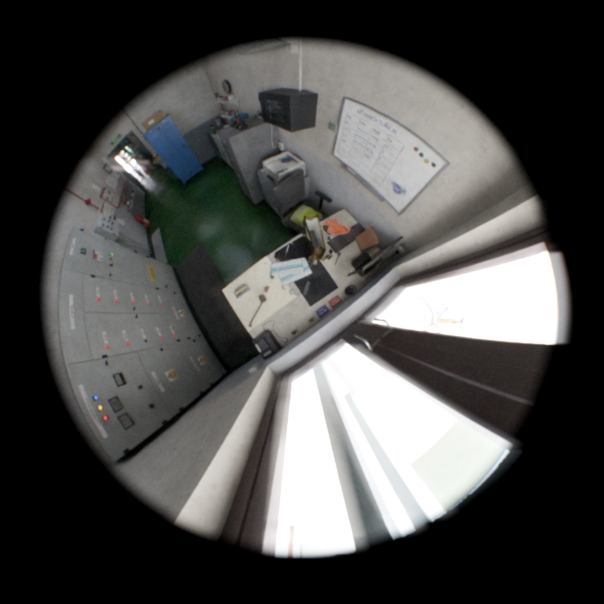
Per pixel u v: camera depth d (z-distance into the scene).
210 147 2.064
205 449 0.238
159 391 0.738
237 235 2.146
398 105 0.220
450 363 0.191
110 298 0.640
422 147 0.352
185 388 1.034
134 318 0.879
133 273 1.061
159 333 1.135
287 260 1.334
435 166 0.378
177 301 1.747
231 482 0.152
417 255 0.774
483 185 0.198
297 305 1.300
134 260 1.130
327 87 0.325
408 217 0.830
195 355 1.499
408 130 0.324
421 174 0.496
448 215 0.522
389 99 0.215
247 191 1.972
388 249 0.945
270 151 1.355
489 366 0.097
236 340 1.996
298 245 1.347
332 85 0.293
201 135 1.600
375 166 0.729
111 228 0.951
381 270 1.330
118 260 0.843
